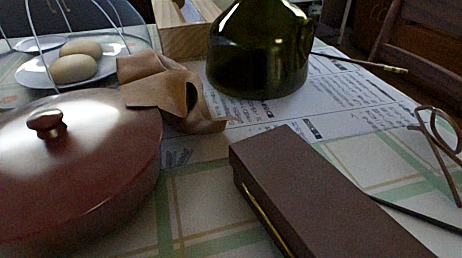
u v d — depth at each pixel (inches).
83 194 7.26
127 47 17.61
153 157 8.66
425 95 69.37
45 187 7.28
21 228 6.57
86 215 7.02
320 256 6.43
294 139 9.90
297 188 8.09
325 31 97.55
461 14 22.27
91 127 9.14
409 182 10.71
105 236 8.58
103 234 8.27
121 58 14.05
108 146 8.50
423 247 6.55
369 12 84.46
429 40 66.24
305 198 7.79
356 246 6.60
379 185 10.62
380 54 29.88
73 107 10.19
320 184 8.19
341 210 7.43
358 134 13.15
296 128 13.62
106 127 9.16
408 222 9.31
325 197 7.80
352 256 6.41
